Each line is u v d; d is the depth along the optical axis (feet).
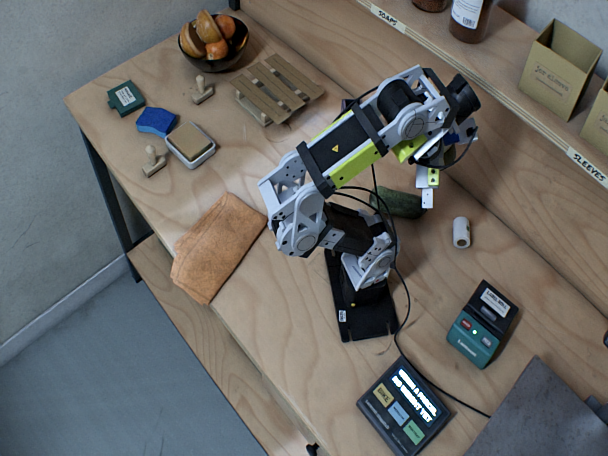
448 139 2.827
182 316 6.015
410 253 3.781
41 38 4.387
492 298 3.308
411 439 2.913
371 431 3.029
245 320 3.449
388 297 3.527
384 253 3.101
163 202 4.016
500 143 3.622
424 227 3.920
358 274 3.334
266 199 2.483
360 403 3.070
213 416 5.992
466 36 2.710
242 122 4.548
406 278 3.657
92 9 4.619
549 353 3.311
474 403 3.123
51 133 5.043
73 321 6.647
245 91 4.614
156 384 6.197
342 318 3.430
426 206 2.998
